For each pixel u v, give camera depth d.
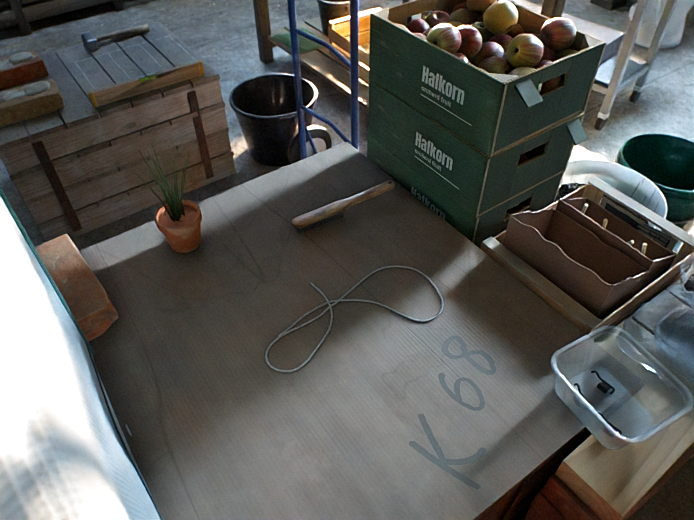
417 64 1.165
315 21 3.045
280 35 2.865
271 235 1.240
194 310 1.091
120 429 0.906
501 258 1.177
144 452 0.887
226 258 1.191
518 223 1.152
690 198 1.732
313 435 0.907
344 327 1.060
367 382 0.976
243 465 0.872
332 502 0.831
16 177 1.801
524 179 1.241
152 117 1.964
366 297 1.112
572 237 1.261
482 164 1.121
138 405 0.946
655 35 2.478
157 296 1.117
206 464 0.873
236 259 1.188
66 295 1.036
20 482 0.286
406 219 1.274
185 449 0.891
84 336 0.981
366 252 1.200
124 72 2.031
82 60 2.104
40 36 3.305
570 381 0.973
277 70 2.965
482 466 0.868
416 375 0.985
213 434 0.909
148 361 1.009
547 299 1.111
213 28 3.348
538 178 1.276
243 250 1.207
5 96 1.772
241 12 3.512
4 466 0.288
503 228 1.329
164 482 0.853
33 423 0.331
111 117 1.876
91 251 1.208
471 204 1.205
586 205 1.263
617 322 1.139
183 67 1.945
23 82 1.979
